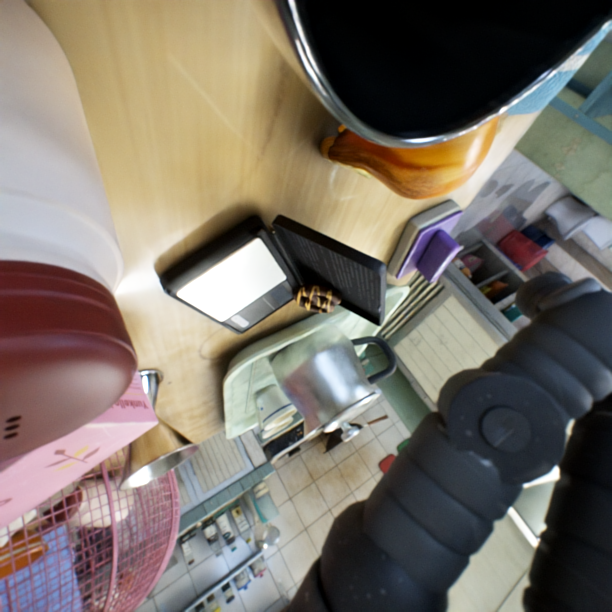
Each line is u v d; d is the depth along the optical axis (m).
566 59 0.090
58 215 0.057
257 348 0.359
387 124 0.080
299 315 0.384
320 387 0.398
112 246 0.069
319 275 0.269
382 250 0.365
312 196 0.225
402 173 0.158
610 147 1.361
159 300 0.225
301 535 2.145
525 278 3.401
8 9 0.079
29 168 0.056
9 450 0.055
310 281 0.303
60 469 0.138
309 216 0.241
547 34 0.092
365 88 0.085
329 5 0.089
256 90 0.146
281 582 1.988
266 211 0.212
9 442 0.053
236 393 0.482
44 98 0.071
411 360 2.560
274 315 0.346
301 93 0.159
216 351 0.340
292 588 1.987
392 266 0.399
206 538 1.960
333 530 0.052
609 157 1.374
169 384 0.342
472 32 0.097
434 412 0.054
